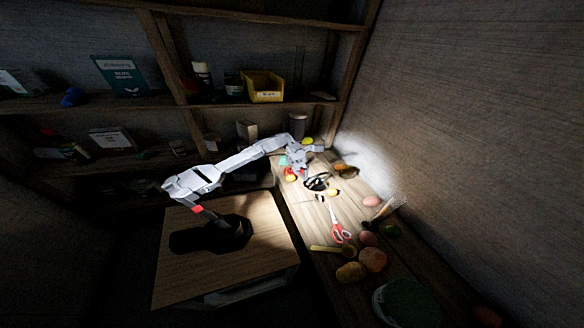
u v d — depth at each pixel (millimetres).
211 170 490
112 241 1339
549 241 437
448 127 585
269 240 769
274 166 1079
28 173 860
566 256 418
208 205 891
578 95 359
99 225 1258
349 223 794
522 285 501
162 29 756
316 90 1162
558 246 426
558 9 359
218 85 1022
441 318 451
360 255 649
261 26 870
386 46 727
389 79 747
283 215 1451
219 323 1046
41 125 933
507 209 495
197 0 578
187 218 824
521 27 406
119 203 1214
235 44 897
